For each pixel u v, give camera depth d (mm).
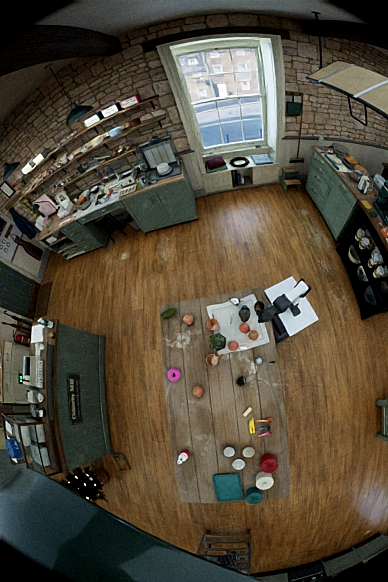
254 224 2714
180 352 1461
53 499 61
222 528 1172
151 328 2456
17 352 2192
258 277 2396
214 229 2830
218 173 2733
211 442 1146
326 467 1301
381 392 1457
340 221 1985
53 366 1532
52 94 984
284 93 1415
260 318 1085
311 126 1869
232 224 2796
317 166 2053
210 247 2721
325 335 1940
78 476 1338
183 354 1450
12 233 2655
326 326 1973
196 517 1320
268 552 744
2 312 2324
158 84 1356
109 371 2350
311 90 1300
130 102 1407
